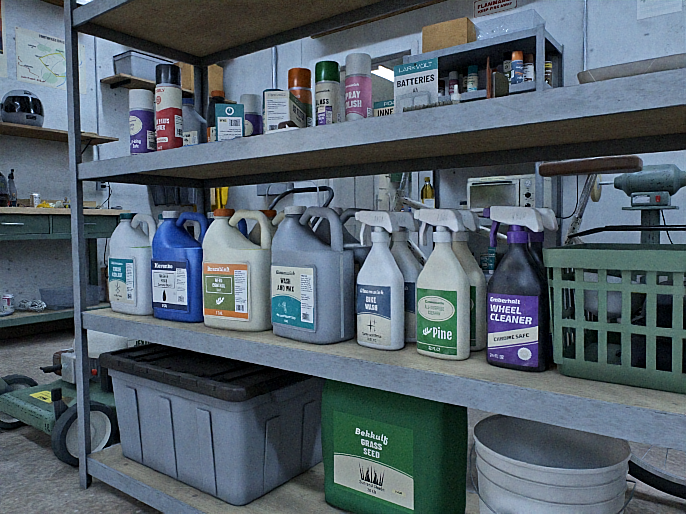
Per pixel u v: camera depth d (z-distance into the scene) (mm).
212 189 4476
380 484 1148
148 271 1453
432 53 3299
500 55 3364
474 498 1285
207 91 1858
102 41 4221
